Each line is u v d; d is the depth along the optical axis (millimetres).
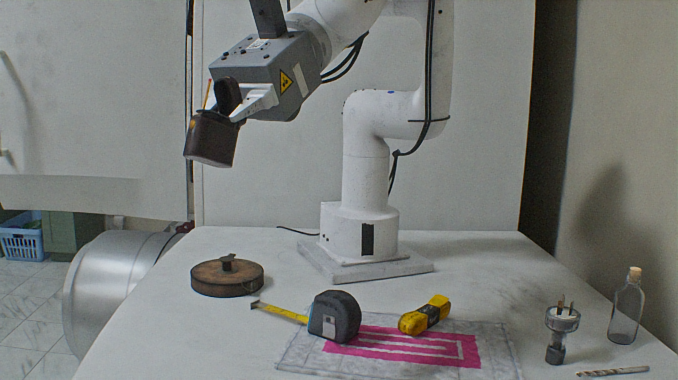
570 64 1167
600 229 1028
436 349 589
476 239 1051
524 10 1054
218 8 1021
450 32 757
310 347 586
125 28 967
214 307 689
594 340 613
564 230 1195
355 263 829
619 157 960
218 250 926
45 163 958
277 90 481
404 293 765
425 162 1112
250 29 1034
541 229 1327
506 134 1108
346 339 588
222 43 1036
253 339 607
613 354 574
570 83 1170
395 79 1071
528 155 1426
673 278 772
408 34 1053
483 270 870
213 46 1036
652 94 844
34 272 3140
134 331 603
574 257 1138
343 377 528
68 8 912
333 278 784
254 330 630
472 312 702
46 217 3223
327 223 880
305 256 905
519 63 1077
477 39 1062
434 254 949
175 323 634
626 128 934
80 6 921
